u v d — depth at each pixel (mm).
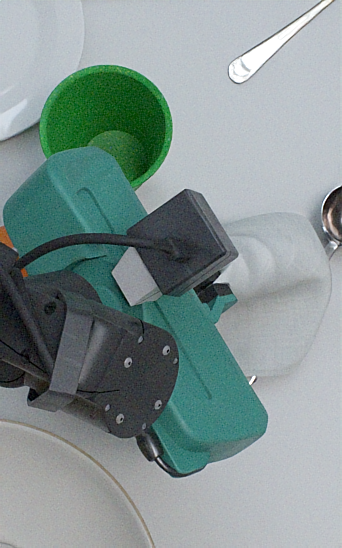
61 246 706
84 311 664
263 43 1006
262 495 964
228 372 803
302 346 953
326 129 999
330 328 979
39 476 931
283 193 994
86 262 792
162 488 966
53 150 907
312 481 965
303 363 976
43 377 671
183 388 770
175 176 997
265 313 958
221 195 994
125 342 673
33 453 921
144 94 914
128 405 691
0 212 996
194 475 967
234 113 1002
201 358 795
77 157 819
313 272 929
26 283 729
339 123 1000
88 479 912
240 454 969
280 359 953
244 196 994
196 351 796
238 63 1005
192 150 999
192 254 736
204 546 960
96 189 822
